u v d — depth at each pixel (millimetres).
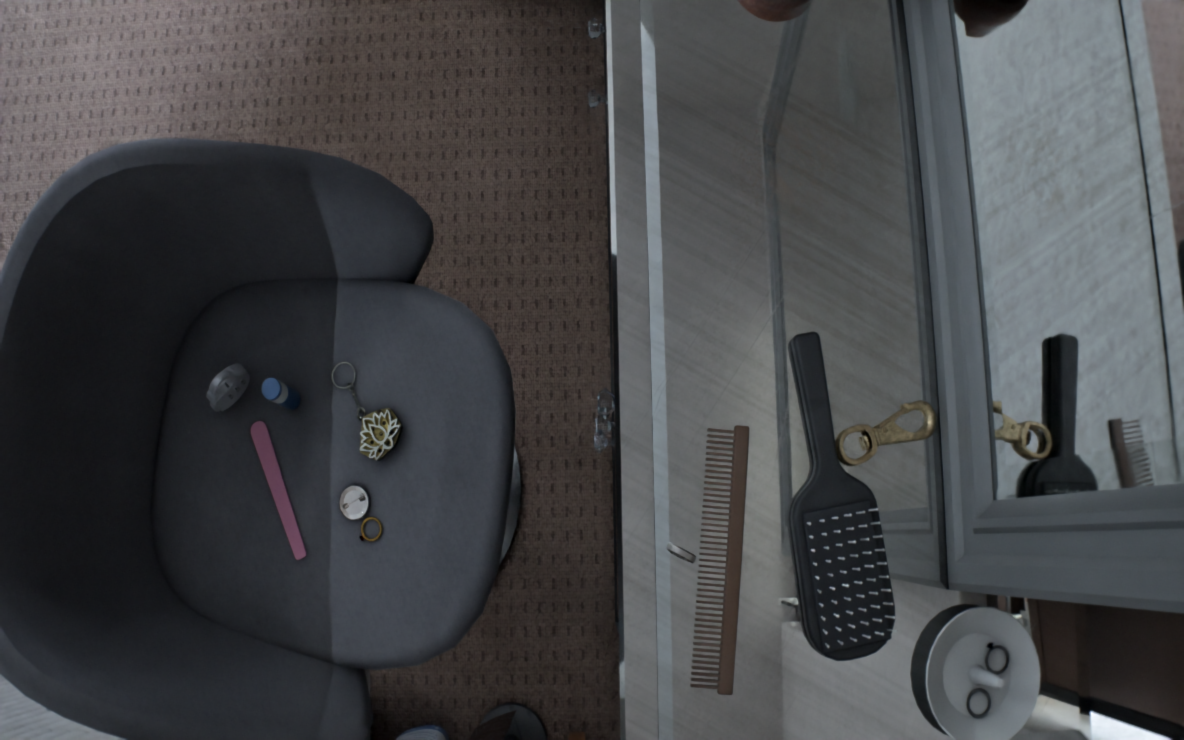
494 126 1641
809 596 711
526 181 1626
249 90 1655
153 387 914
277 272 931
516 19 1672
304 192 847
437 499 898
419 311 931
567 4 1676
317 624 884
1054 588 567
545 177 1627
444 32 1669
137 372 895
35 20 1682
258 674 848
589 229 1613
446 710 1495
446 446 906
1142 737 773
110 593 836
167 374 927
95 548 839
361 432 894
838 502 721
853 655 704
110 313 846
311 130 1642
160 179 762
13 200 1628
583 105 1646
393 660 886
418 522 895
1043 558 587
